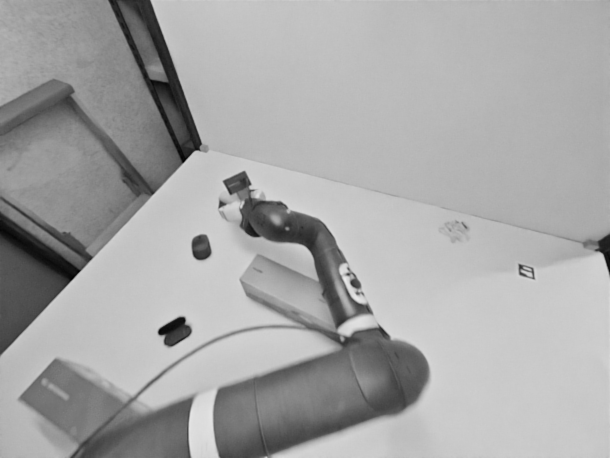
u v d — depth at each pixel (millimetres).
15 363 762
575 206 903
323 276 672
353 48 775
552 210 942
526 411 697
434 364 761
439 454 647
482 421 685
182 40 934
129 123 1371
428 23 677
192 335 806
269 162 1237
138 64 1290
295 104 971
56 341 797
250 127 1121
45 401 607
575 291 887
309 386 374
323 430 359
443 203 1078
